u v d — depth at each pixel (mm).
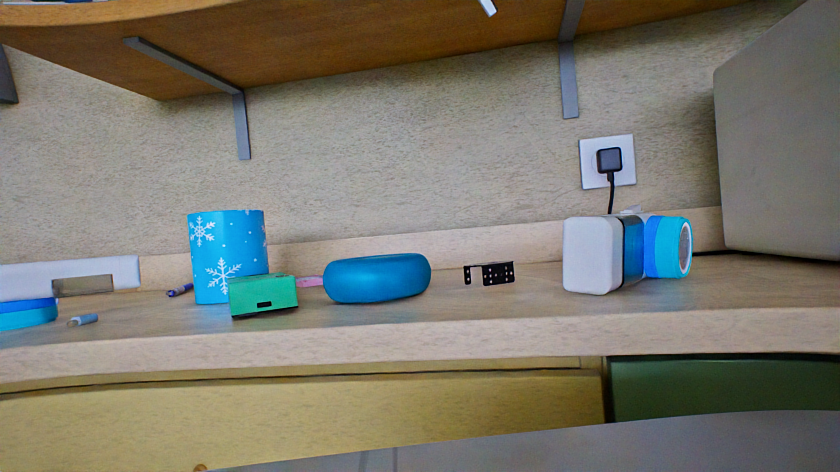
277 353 377
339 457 158
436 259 819
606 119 775
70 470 429
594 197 783
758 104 557
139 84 832
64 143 977
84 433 426
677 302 350
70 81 968
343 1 599
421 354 355
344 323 380
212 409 402
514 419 353
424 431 367
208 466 404
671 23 752
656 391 333
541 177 798
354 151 860
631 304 357
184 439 408
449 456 152
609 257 400
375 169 854
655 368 333
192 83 845
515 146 804
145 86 843
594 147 771
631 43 764
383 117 848
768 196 549
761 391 321
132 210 953
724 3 721
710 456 141
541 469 139
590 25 741
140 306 656
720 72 642
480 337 345
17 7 634
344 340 366
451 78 822
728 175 640
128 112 947
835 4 453
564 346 334
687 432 156
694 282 438
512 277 545
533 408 350
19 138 993
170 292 748
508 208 810
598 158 750
